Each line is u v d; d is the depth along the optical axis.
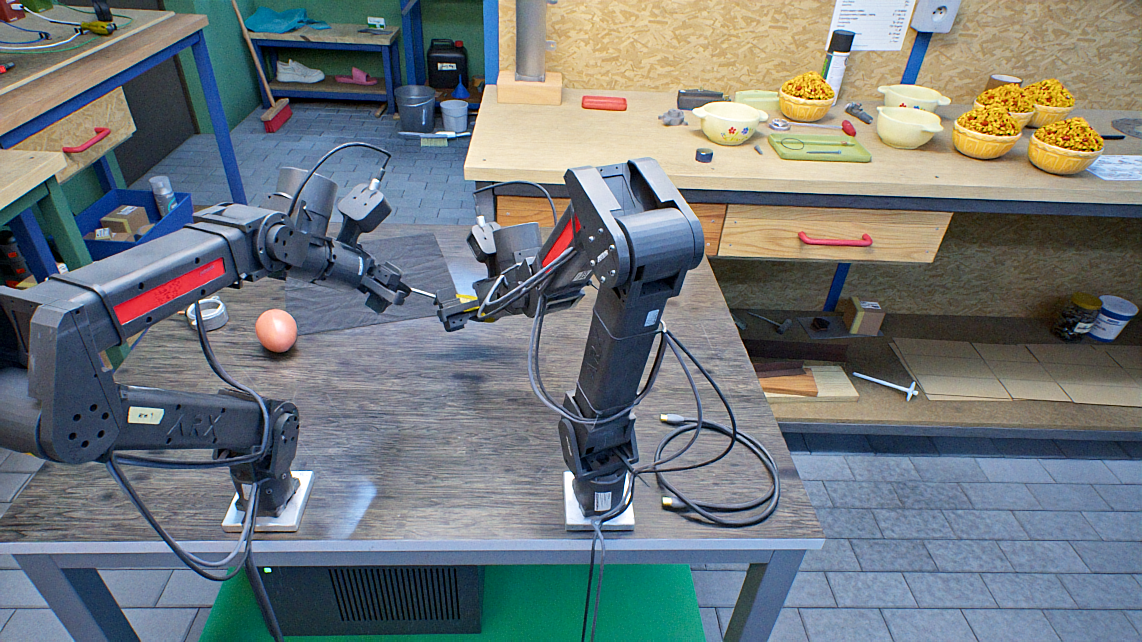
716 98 1.787
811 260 1.615
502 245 0.853
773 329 2.248
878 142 1.654
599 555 0.823
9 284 2.123
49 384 0.456
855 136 1.682
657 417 0.961
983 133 1.535
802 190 1.461
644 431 0.937
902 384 2.043
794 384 1.941
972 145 1.555
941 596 1.643
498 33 1.821
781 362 1.973
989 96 1.705
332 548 0.779
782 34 1.833
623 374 0.671
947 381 2.054
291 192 0.719
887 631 1.563
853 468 1.973
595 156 1.498
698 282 1.267
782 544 0.807
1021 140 1.710
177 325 1.085
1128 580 1.707
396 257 1.289
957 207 1.512
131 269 0.530
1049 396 2.018
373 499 0.821
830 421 1.911
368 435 0.907
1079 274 2.308
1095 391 2.047
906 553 1.740
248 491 0.748
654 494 0.847
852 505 1.859
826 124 1.747
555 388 1.002
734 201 1.496
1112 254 2.262
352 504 0.813
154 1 3.406
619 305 0.597
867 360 2.133
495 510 0.815
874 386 2.029
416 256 1.295
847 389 1.968
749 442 0.919
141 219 2.581
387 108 4.354
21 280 2.109
